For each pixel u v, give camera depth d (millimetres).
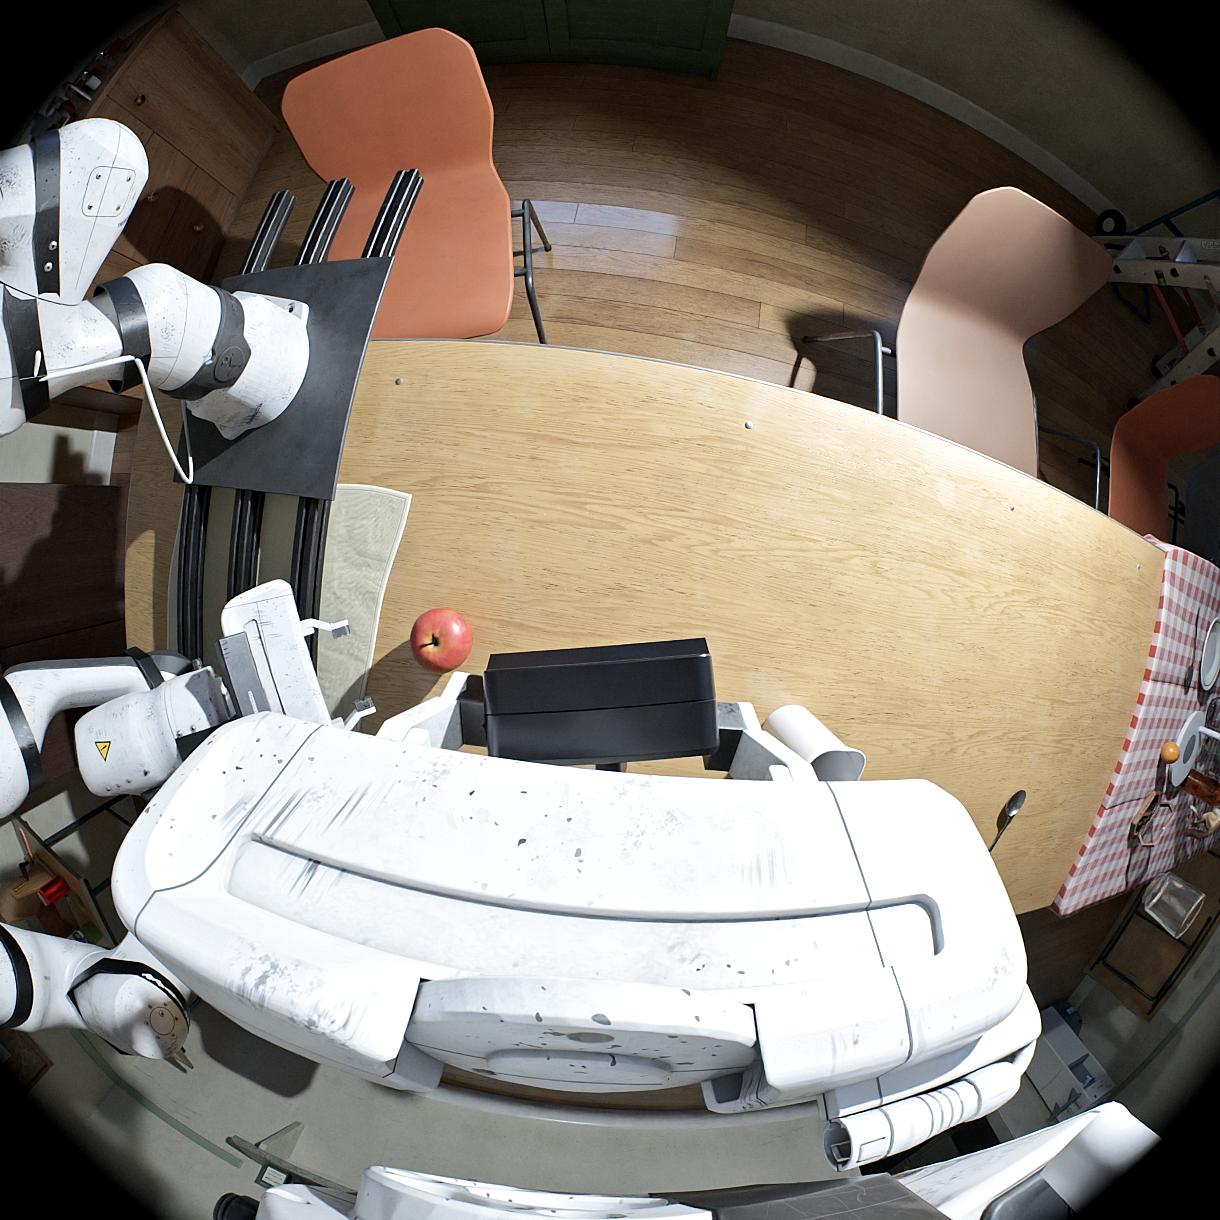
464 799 93
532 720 132
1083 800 550
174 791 69
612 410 479
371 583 506
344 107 442
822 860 86
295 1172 665
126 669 328
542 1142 1360
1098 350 1069
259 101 761
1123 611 500
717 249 1092
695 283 1111
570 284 1115
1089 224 960
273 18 560
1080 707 523
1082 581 495
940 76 757
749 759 139
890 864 84
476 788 97
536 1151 1299
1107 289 1014
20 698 189
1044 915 1439
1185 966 812
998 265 532
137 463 484
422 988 54
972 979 55
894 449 479
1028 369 1106
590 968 65
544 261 1104
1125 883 577
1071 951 1514
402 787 93
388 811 86
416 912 70
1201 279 445
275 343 382
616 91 990
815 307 1112
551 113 1010
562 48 862
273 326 374
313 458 451
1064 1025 1367
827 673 516
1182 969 822
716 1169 1226
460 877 76
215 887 58
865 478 485
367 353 469
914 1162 1890
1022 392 720
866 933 71
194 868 58
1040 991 1563
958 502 486
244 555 474
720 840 91
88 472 1066
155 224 703
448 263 708
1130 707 525
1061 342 1079
